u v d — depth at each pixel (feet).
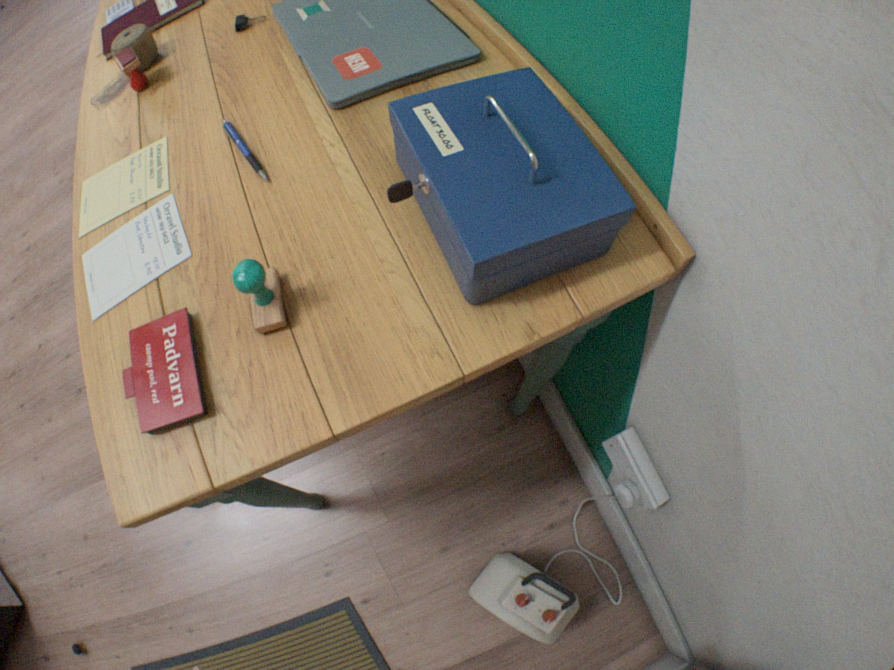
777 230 1.133
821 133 0.838
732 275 1.403
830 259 0.978
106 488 3.573
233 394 1.439
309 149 1.775
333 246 1.618
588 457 3.360
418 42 1.932
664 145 1.442
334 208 1.673
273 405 1.429
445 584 3.400
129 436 1.381
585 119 1.744
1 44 7.050
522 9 1.755
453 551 3.493
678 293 1.739
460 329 1.515
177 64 2.043
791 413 1.326
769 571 1.653
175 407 1.367
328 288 1.564
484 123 1.445
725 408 1.699
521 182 1.362
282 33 2.081
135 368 1.409
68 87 5.669
